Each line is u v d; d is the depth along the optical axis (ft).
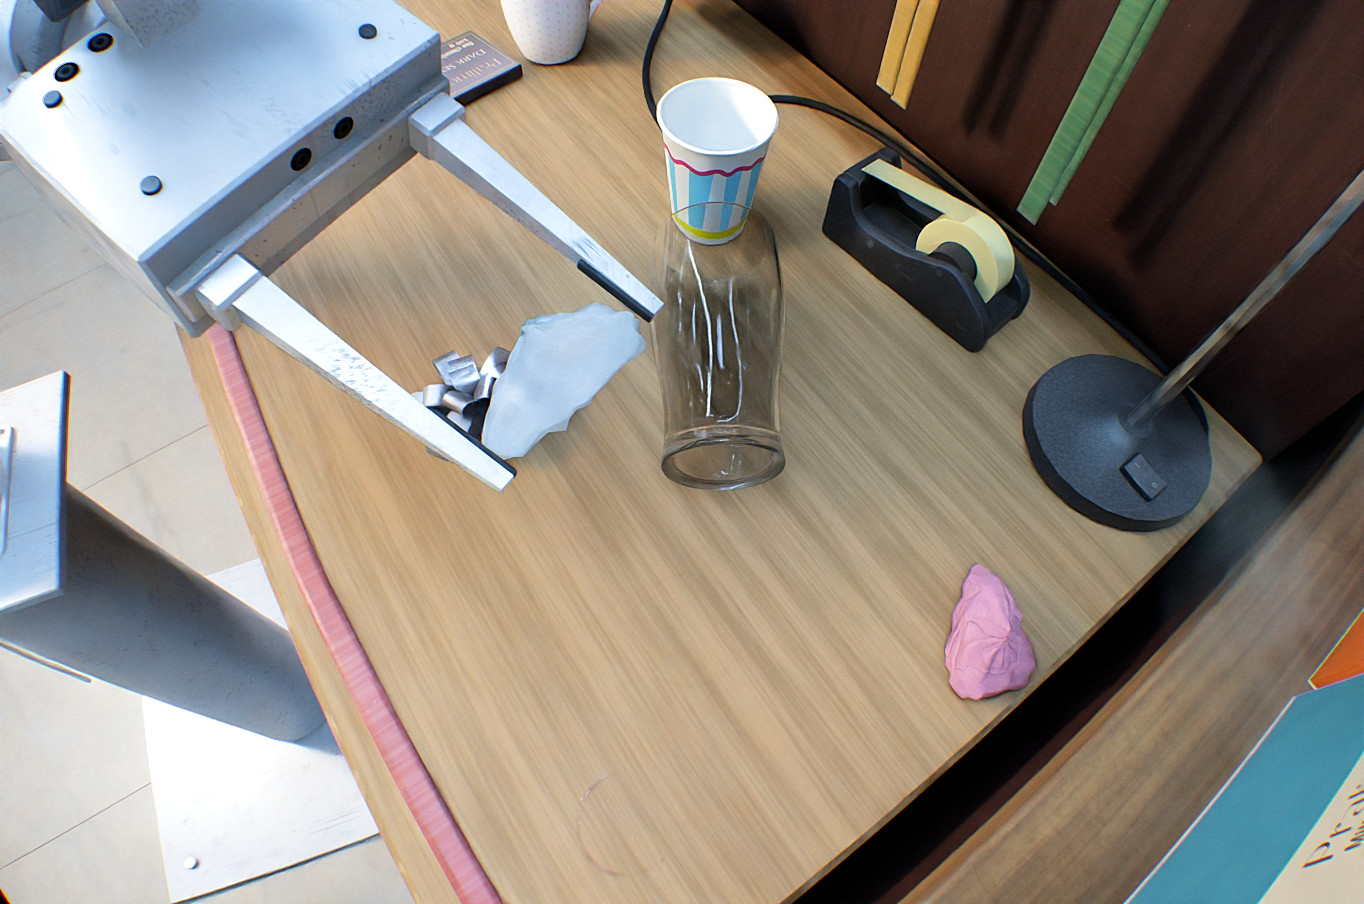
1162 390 1.346
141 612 2.211
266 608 3.907
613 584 1.317
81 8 0.668
